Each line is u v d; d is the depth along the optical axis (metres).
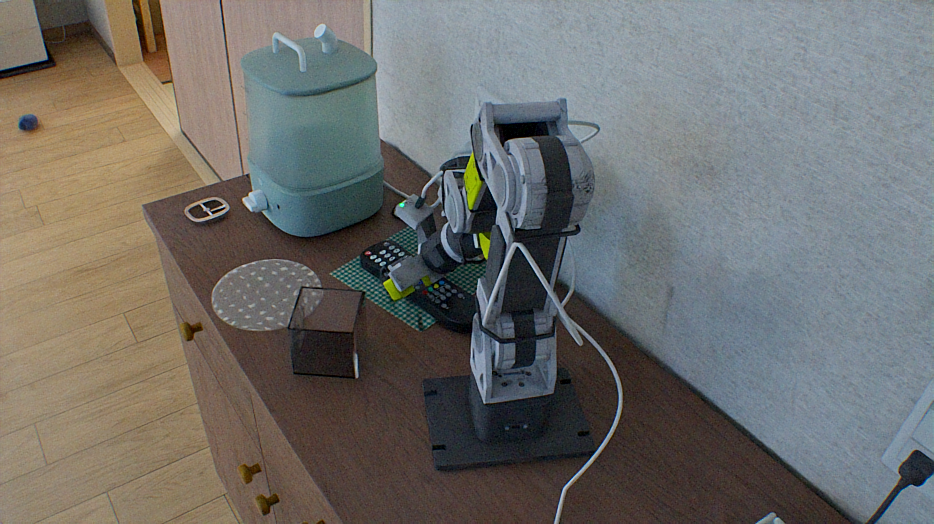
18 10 3.261
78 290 2.167
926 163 0.579
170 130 2.984
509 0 0.952
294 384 0.867
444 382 0.870
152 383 1.892
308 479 0.780
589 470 0.789
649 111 0.818
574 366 0.915
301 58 0.965
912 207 0.602
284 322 0.951
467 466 0.782
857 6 0.584
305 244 1.087
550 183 0.595
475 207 0.769
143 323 2.070
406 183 1.238
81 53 3.613
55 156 2.788
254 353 0.903
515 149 0.610
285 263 1.049
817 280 0.706
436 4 1.092
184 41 2.515
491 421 0.780
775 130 0.692
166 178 2.693
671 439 0.828
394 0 1.187
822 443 0.761
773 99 0.682
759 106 0.698
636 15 0.787
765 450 0.834
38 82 3.324
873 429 0.702
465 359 0.915
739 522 0.742
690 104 0.767
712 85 0.736
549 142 0.610
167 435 1.761
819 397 0.747
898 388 0.665
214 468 1.694
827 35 0.616
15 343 1.972
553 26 0.901
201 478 1.669
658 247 0.877
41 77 3.370
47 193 2.578
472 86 1.086
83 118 3.048
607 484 0.776
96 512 1.574
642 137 0.840
